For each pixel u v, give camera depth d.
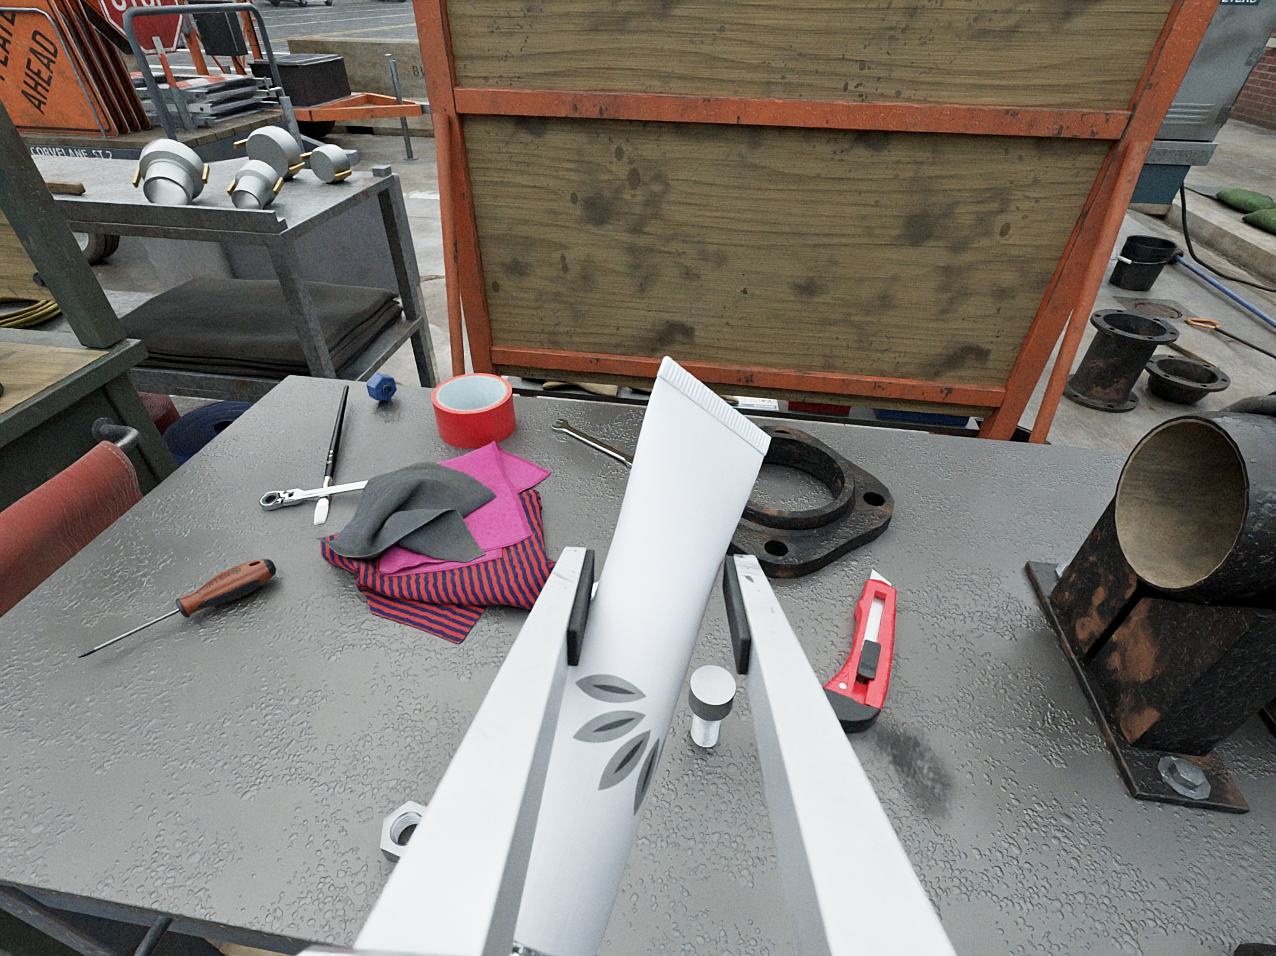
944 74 0.992
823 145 1.077
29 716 0.458
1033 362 1.237
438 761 0.436
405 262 1.698
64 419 0.827
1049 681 0.493
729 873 0.383
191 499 0.651
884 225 1.142
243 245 1.975
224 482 0.673
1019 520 0.642
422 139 6.418
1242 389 2.590
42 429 0.801
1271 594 0.362
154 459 0.960
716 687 0.411
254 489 0.665
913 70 0.994
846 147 1.074
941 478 0.695
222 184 1.483
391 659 0.501
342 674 0.489
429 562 0.577
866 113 1.023
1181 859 0.393
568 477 0.688
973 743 0.451
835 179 1.107
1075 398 2.484
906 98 1.018
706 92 1.055
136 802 0.412
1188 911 0.371
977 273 1.169
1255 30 2.743
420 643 0.513
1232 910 0.371
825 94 1.032
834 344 1.297
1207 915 0.369
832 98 1.034
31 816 0.404
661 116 1.070
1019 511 0.653
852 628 0.531
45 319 1.739
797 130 1.069
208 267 2.059
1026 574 0.583
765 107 1.039
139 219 1.228
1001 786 0.427
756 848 0.395
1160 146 3.040
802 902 0.073
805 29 0.983
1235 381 2.642
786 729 0.091
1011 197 1.083
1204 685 0.393
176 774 0.427
